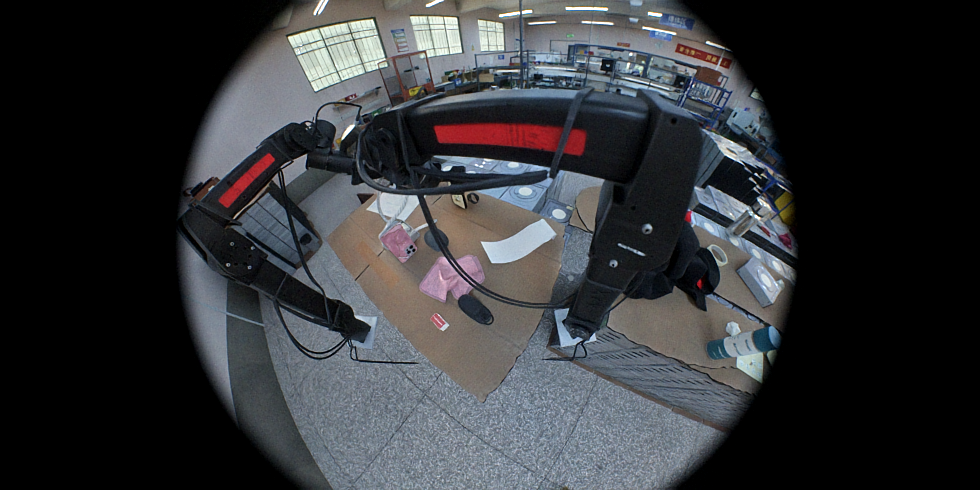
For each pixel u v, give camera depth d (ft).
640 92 0.266
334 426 2.790
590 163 0.319
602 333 1.671
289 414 2.737
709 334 0.993
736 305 1.052
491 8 13.187
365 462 2.350
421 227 2.079
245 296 4.505
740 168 3.427
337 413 3.003
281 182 0.819
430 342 1.356
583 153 0.312
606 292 0.615
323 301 0.991
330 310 1.039
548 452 2.466
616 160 0.285
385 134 0.503
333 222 7.591
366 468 2.264
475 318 1.379
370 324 1.441
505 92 0.363
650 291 1.288
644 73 8.759
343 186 9.731
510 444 2.662
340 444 2.535
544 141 0.339
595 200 2.130
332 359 3.876
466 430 2.903
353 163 1.156
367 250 2.017
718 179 4.242
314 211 8.575
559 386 3.288
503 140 0.385
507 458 2.483
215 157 4.326
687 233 1.159
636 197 0.268
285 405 2.864
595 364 2.876
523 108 0.302
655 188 0.235
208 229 0.343
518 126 0.340
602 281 0.581
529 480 2.148
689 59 10.969
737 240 1.512
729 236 1.547
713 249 1.474
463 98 0.389
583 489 1.856
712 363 0.853
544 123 0.306
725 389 0.937
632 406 2.696
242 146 5.361
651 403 2.617
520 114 0.314
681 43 10.300
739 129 8.125
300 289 0.826
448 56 13.541
